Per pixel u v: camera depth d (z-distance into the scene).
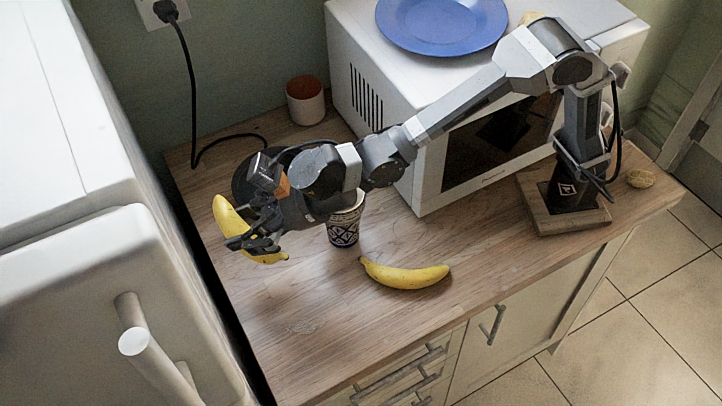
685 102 2.103
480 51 0.958
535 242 1.048
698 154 2.145
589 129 0.893
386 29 0.968
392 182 0.808
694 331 1.904
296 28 1.149
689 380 1.807
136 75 1.045
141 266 0.433
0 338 0.412
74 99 0.510
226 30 1.072
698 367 1.832
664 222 2.164
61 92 0.516
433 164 0.955
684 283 2.010
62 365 0.472
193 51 1.069
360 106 1.097
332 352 0.929
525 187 1.103
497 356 1.518
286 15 1.115
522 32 0.755
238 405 0.721
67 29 0.570
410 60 0.947
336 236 1.012
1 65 0.539
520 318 1.360
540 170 1.128
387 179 0.798
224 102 1.191
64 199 0.443
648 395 1.781
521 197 1.110
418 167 0.966
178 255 0.557
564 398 1.778
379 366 0.938
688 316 1.936
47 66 0.537
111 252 0.419
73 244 0.423
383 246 1.048
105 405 0.552
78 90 0.517
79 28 0.720
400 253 1.039
